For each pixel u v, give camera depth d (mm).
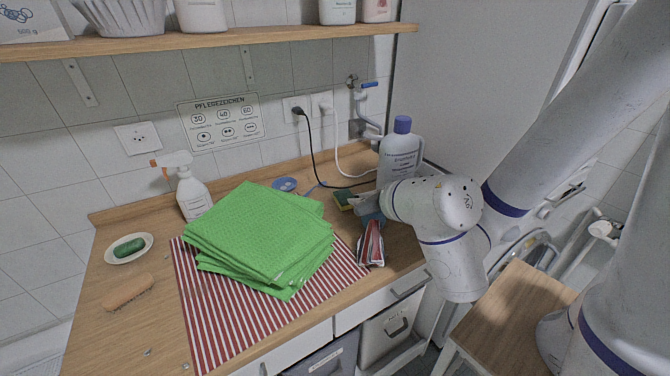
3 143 600
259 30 616
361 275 628
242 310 560
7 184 638
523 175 460
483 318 665
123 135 700
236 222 613
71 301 854
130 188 778
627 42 321
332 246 705
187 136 783
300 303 572
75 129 651
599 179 1072
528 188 464
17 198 660
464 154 843
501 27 646
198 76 725
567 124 389
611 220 1014
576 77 380
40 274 770
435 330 1273
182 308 565
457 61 771
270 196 704
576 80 378
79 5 470
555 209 1075
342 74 941
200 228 582
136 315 556
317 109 951
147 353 492
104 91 643
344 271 639
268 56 790
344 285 606
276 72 824
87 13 474
